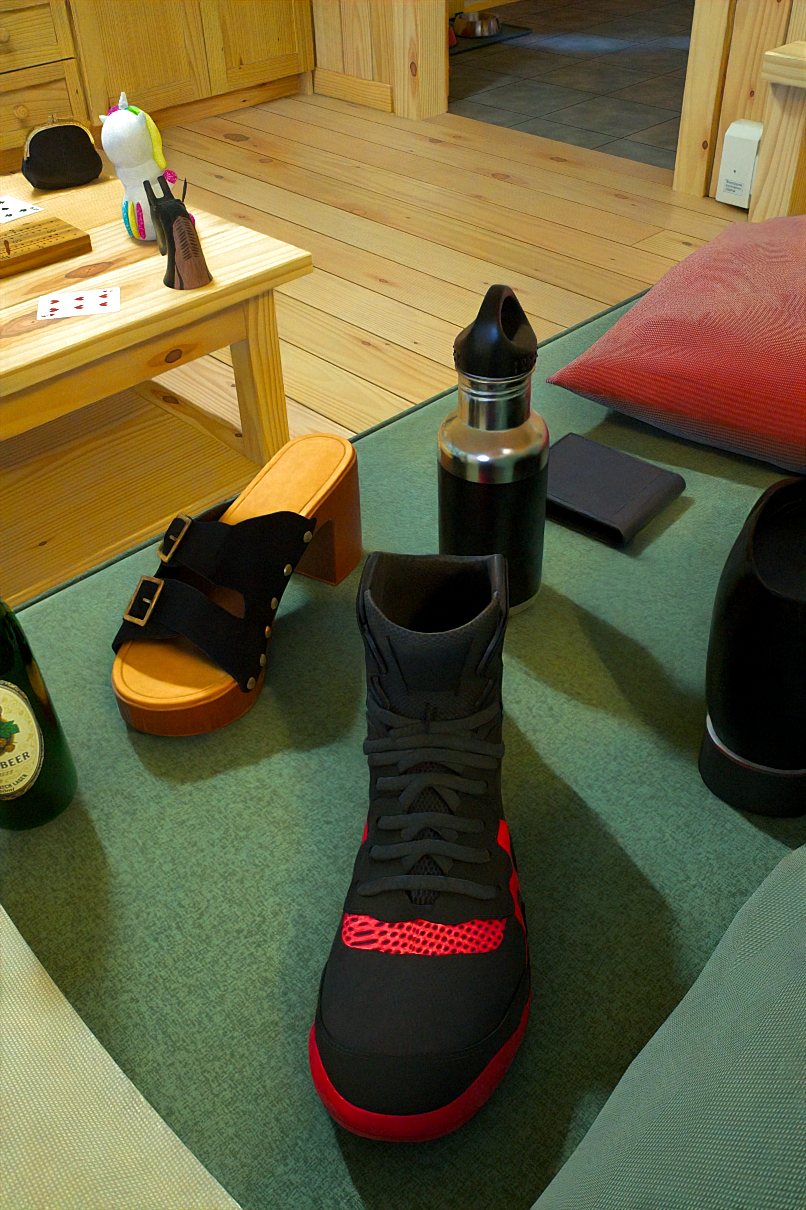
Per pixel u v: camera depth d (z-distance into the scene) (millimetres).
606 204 2586
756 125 2406
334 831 599
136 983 530
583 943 539
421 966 463
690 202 2578
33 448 1503
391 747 513
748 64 2386
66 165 1475
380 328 2103
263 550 661
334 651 714
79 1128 412
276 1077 491
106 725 668
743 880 565
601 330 1068
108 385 1215
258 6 3153
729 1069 313
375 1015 452
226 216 2607
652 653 702
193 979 531
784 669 539
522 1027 485
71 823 609
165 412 1569
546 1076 488
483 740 517
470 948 469
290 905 562
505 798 613
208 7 3039
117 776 635
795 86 1158
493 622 491
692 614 731
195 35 3049
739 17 2353
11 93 2781
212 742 654
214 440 1503
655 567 772
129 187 1302
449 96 3357
